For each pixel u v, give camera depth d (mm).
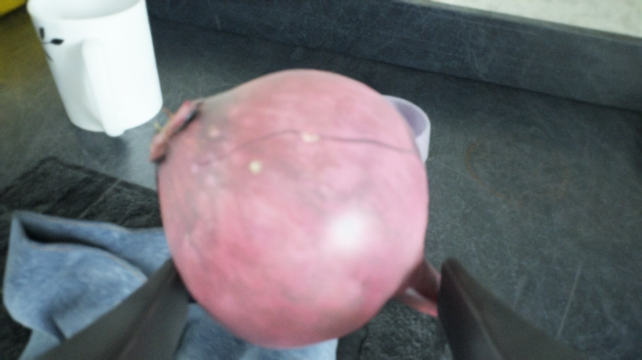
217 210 93
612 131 435
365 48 501
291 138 94
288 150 93
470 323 104
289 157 92
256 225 90
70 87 355
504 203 350
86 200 317
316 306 95
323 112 98
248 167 92
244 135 96
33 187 323
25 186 323
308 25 502
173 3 530
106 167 350
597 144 418
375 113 105
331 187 92
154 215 311
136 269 207
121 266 206
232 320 102
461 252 311
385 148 100
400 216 99
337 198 92
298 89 103
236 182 92
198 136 103
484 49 466
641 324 278
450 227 328
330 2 479
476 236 323
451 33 465
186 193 99
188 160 102
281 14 502
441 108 444
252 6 506
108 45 336
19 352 235
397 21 472
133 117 384
